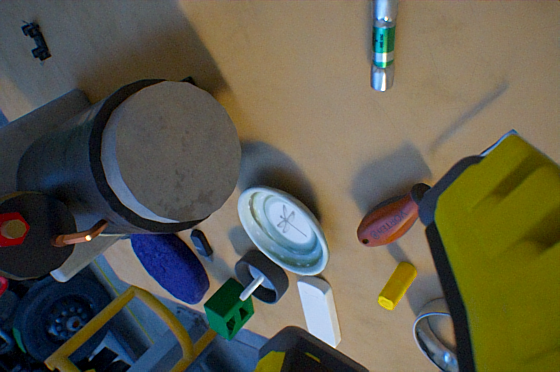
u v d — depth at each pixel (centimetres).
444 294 5.6
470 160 6.7
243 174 42.8
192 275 59.8
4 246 32.6
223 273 58.7
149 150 31.0
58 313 512.6
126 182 29.8
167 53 39.2
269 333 60.8
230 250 53.7
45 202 34.5
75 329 513.9
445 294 5.6
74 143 33.5
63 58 51.6
